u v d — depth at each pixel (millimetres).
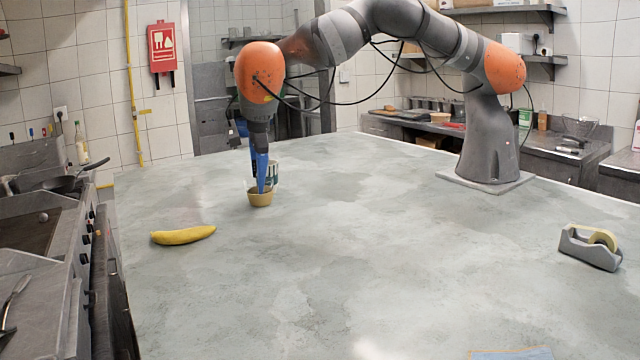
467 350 474
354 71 2861
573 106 1890
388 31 896
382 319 573
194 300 645
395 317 575
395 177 1284
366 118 2874
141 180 1424
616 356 397
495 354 449
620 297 507
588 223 796
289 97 4664
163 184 1355
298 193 1184
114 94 2039
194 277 724
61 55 1803
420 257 755
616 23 1537
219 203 1133
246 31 4652
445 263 721
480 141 1124
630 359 391
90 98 1965
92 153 2045
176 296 656
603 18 1585
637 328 439
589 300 516
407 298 622
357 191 1171
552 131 2031
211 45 4665
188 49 2206
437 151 1616
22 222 1123
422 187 1169
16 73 1565
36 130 1821
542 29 1950
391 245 817
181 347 518
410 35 863
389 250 796
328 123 2891
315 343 529
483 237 810
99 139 2051
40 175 1586
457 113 2571
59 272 776
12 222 1123
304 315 599
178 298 650
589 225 784
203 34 4573
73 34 1809
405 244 816
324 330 558
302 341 535
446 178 1224
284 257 795
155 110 2197
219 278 720
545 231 794
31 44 1691
